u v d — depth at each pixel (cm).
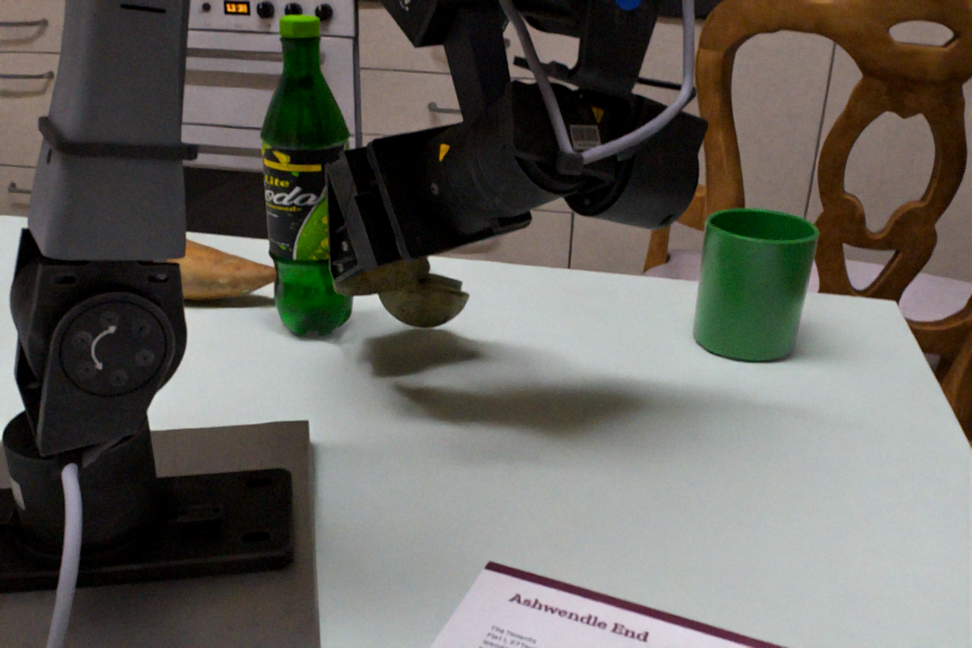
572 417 61.1
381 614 43.6
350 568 46.5
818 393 65.3
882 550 49.1
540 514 51.1
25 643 38.9
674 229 207.3
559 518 50.8
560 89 49.4
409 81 205.3
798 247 65.5
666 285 83.5
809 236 69.1
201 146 214.0
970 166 189.3
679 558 48.0
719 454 57.4
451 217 54.1
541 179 48.4
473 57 50.5
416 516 50.6
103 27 34.3
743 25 107.7
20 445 41.0
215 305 76.3
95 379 38.7
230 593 42.4
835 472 56.0
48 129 36.9
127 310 38.3
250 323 73.2
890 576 47.1
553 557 47.8
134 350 39.1
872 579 46.9
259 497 47.5
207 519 44.4
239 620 40.8
